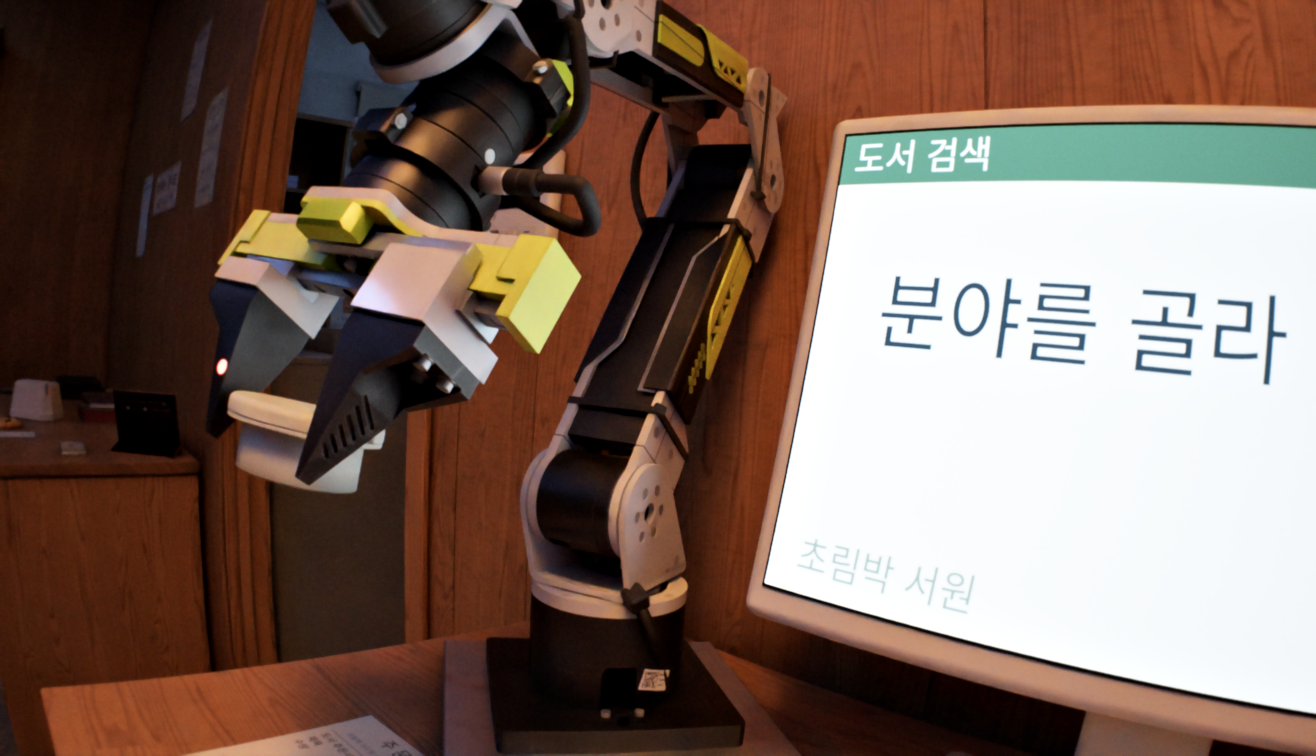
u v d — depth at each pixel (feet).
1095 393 1.043
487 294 0.883
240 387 0.994
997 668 1.057
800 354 1.395
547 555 1.597
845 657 1.903
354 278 1.000
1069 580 1.014
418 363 0.852
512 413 2.812
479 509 2.948
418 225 0.965
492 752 1.357
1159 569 0.932
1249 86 1.272
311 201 0.973
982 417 1.152
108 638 5.097
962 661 1.095
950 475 1.168
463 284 0.880
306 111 12.107
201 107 6.422
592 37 1.185
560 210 2.650
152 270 7.568
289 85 5.356
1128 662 0.930
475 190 1.050
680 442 1.632
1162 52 1.397
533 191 1.006
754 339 2.118
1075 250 1.097
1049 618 1.021
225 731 1.304
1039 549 1.053
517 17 1.182
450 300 0.867
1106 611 0.969
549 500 1.494
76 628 4.890
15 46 8.247
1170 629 0.902
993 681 1.059
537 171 1.005
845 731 1.645
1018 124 1.191
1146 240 1.025
